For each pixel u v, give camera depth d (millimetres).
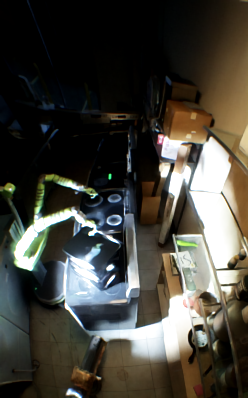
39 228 1240
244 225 1259
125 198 2344
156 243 3232
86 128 3629
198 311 1543
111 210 2222
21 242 1308
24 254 1503
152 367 2355
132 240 1702
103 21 3853
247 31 1020
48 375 2018
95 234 1611
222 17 1260
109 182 2475
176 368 1897
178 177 2054
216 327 1219
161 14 2907
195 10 1678
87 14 3798
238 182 1227
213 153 1671
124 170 2655
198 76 1623
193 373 1656
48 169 2882
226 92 1200
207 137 1693
